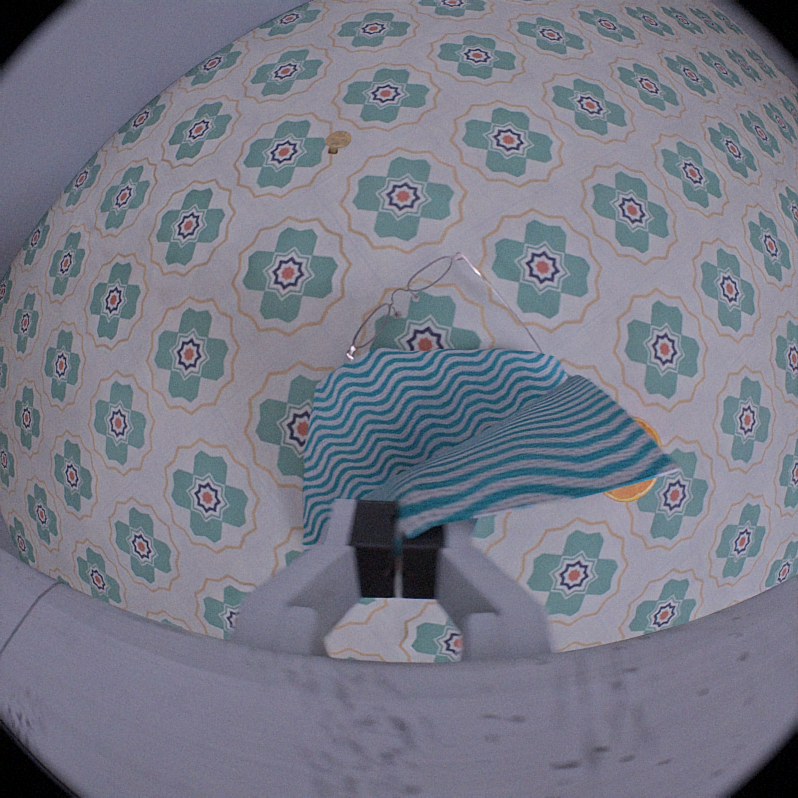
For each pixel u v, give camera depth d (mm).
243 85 349
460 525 79
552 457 94
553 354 323
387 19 335
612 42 310
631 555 315
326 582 68
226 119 349
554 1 315
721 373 307
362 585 80
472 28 326
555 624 321
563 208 321
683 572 309
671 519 312
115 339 359
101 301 361
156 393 353
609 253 318
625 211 315
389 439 315
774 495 298
